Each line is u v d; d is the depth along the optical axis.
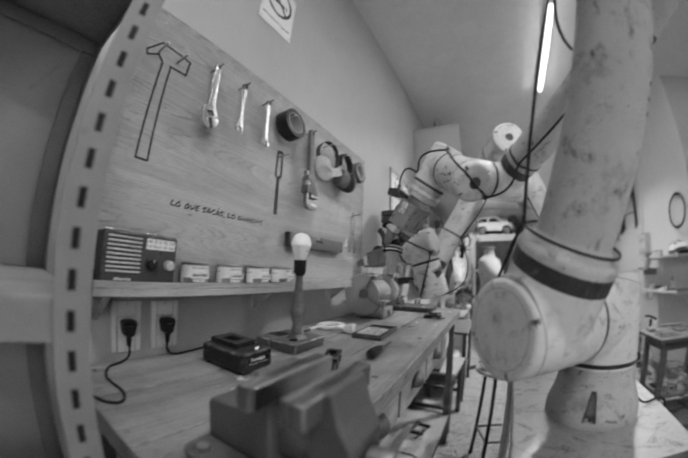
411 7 1.786
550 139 0.528
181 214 0.671
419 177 0.787
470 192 0.639
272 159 0.986
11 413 0.264
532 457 0.313
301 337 0.808
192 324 0.704
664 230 2.070
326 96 1.395
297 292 0.835
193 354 0.650
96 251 0.463
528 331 0.333
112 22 0.416
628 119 0.249
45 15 0.330
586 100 0.282
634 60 0.226
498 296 0.402
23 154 0.362
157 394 0.406
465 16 1.801
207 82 0.741
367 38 1.959
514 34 1.884
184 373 0.521
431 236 0.959
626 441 0.267
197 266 0.632
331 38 1.467
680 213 1.757
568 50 1.901
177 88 0.656
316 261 1.201
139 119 0.570
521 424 0.417
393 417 0.662
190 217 0.695
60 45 0.397
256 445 0.266
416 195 0.788
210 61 0.746
